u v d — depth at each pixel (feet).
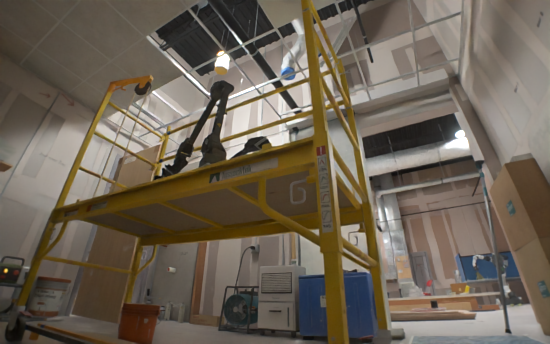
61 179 9.775
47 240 4.868
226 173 3.218
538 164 5.486
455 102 9.667
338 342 1.720
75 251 9.583
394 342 5.772
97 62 9.231
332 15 15.398
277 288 7.798
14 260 7.810
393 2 13.570
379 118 11.174
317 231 10.007
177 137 16.373
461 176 27.266
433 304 12.608
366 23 13.811
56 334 3.536
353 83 12.275
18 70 9.135
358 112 11.621
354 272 6.816
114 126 12.523
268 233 5.024
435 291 25.205
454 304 16.317
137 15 7.661
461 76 9.257
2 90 8.551
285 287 7.709
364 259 3.163
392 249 29.200
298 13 7.656
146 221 5.505
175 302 10.852
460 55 8.660
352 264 31.139
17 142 8.676
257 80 16.110
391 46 12.182
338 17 15.249
